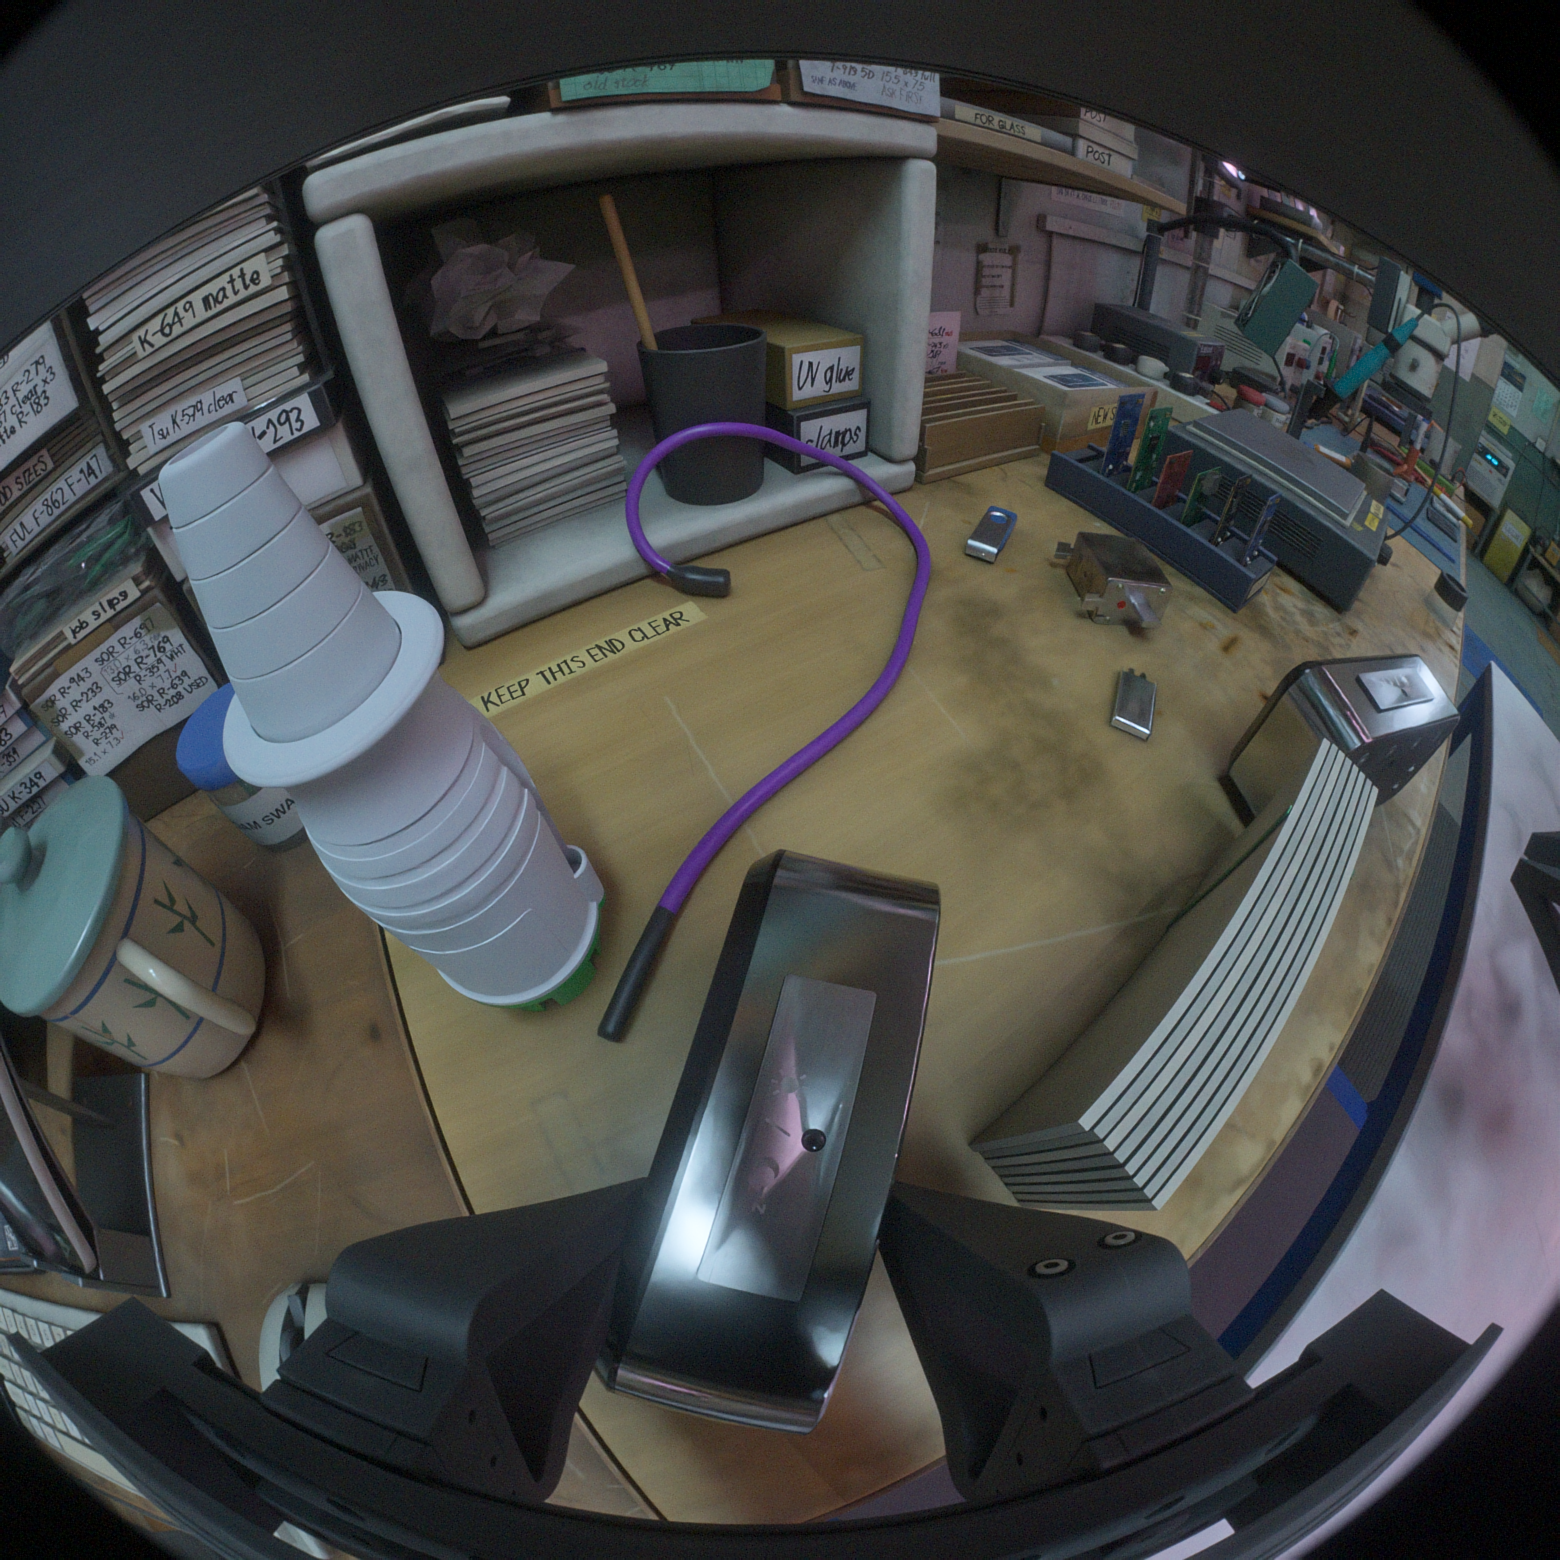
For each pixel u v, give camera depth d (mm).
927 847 219
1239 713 249
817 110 184
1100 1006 171
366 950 199
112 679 188
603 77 140
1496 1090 86
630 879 218
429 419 390
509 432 288
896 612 307
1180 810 218
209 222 113
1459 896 177
